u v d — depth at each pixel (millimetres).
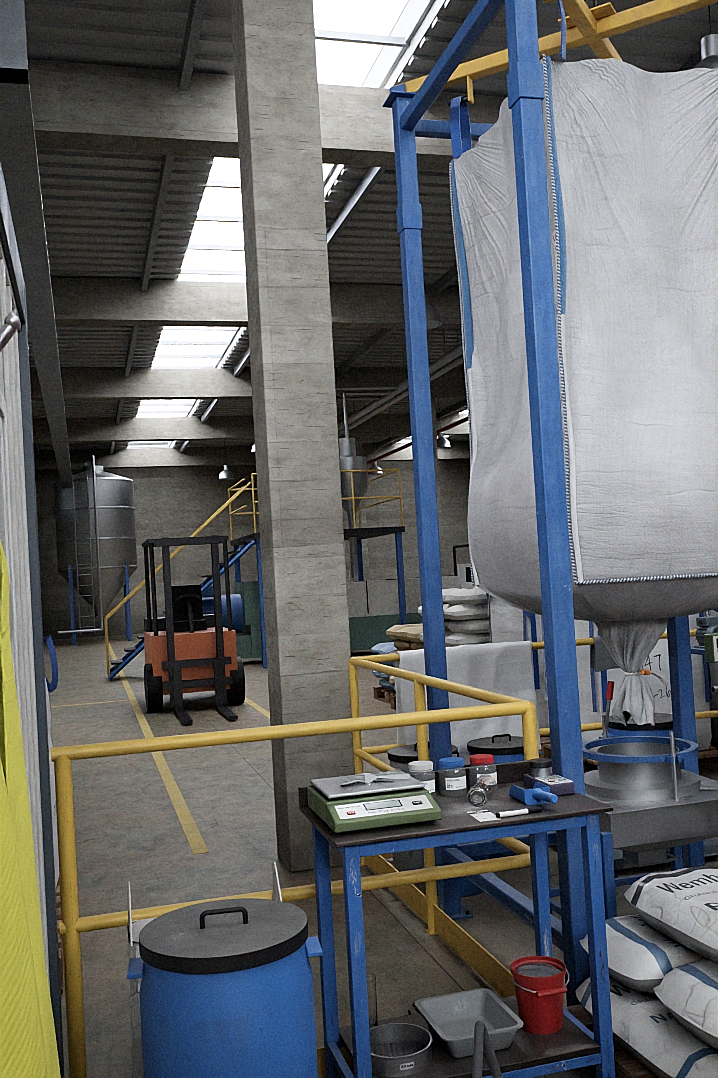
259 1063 2165
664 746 4238
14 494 2190
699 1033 2619
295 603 5419
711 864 5091
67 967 2872
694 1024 2603
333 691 5457
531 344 3389
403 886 4749
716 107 3823
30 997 361
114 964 4205
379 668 4902
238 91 5729
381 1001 3690
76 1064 2865
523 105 3379
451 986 3787
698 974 2754
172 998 2179
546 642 3391
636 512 3579
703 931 2808
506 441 4224
